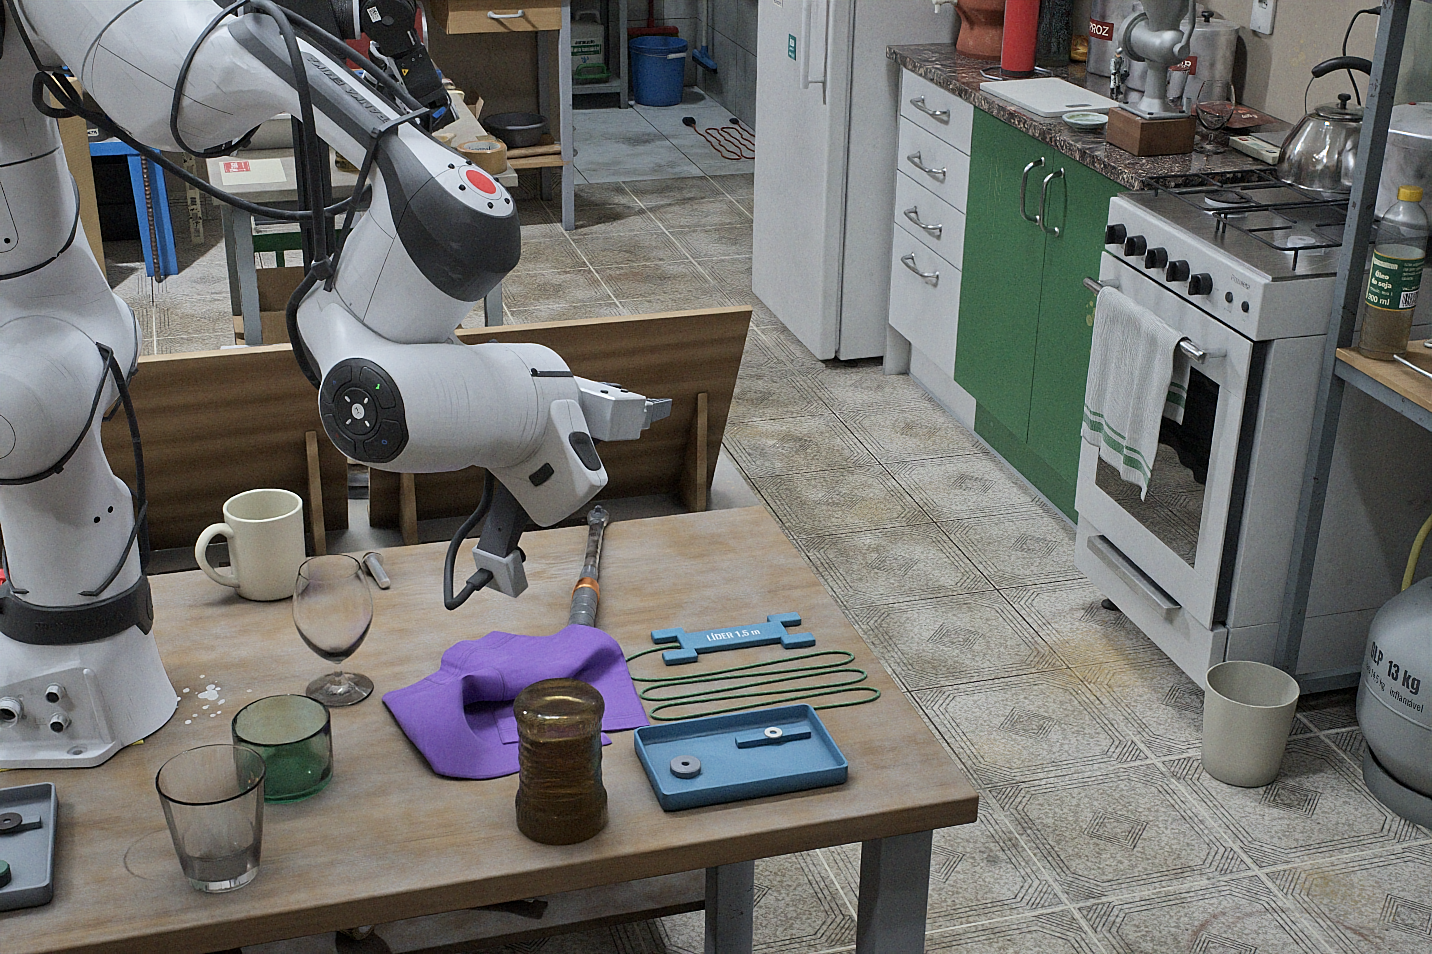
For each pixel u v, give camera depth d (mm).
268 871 1471
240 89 1228
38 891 1419
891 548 3935
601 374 2066
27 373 1441
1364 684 3063
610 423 1312
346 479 2102
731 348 2086
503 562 1315
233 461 2028
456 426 1192
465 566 1964
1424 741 2939
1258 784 3114
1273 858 2936
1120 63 4017
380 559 1941
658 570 1961
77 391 1477
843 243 4757
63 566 1560
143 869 1471
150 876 1463
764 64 5028
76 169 5186
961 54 4415
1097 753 3209
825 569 3840
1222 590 3165
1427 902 2838
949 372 4455
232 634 1822
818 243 4754
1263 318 2938
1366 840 2984
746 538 2035
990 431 4416
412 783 1587
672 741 1646
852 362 4936
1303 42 3745
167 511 2069
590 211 6274
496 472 1298
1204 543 3158
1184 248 3129
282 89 1219
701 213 6270
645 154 6996
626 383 2090
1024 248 3981
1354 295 2884
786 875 2876
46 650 1589
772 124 5016
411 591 1910
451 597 1313
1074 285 3773
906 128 4553
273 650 1794
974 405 4491
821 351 4852
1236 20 3970
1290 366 2992
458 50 6132
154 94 1244
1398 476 3154
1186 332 3140
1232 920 2790
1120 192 3360
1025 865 2909
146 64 1240
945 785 1595
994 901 2824
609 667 1761
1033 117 3830
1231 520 3107
